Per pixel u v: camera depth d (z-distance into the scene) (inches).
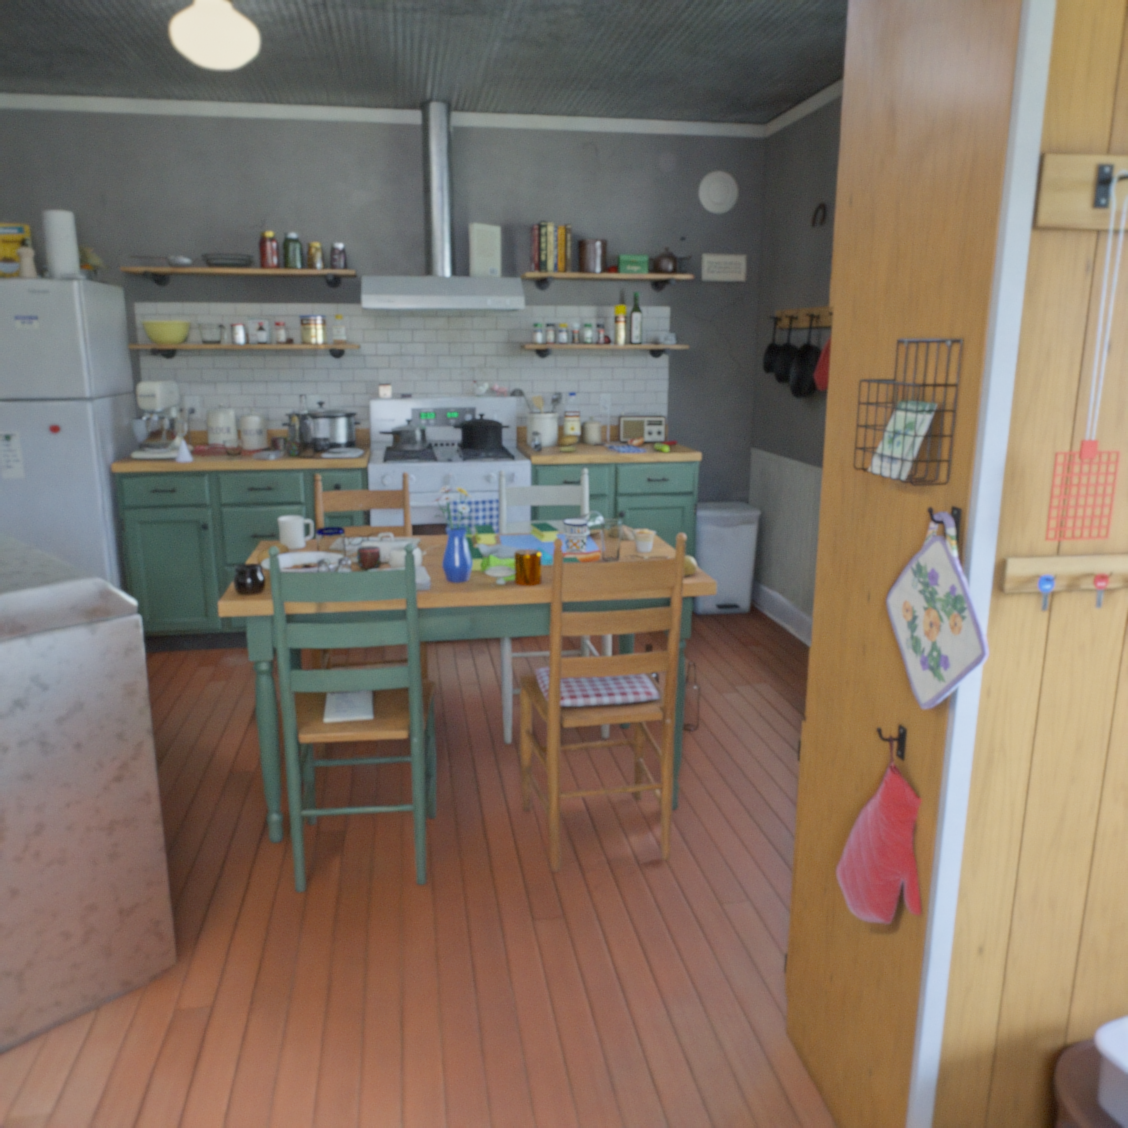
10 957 74.24
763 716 145.13
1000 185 46.62
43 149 172.20
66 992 77.92
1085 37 45.56
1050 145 46.49
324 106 178.28
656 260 188.84
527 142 185.71
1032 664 53.15
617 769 127.05
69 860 76.33
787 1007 77.82
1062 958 58.37
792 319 178.60
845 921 66.60
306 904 96.42
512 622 106.70
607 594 105.55
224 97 172.58
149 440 167.49
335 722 98.04
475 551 115.14
